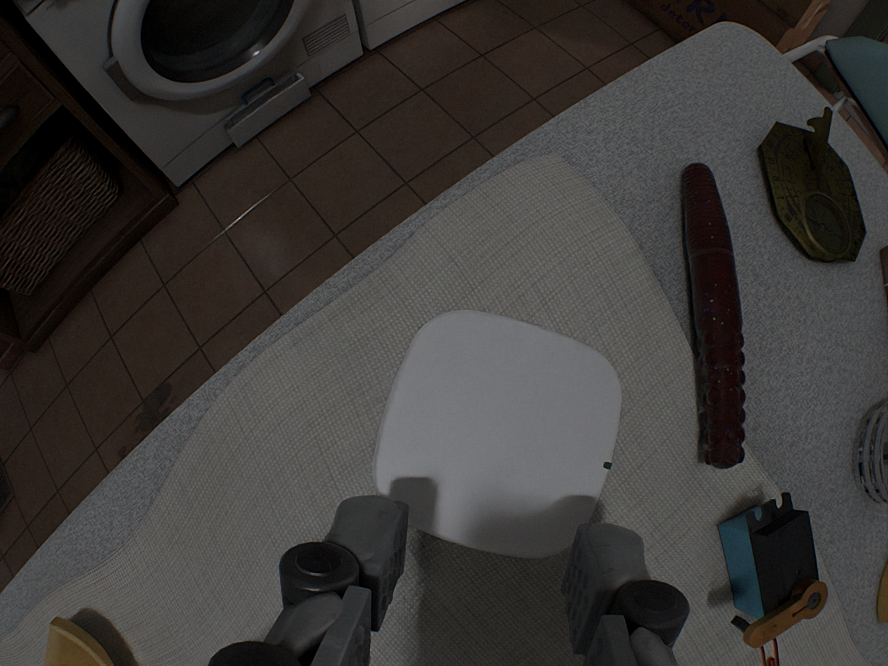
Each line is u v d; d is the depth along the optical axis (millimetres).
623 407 191
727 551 172
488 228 204
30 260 961
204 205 1174
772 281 201
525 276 201
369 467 188
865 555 174
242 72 958
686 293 200
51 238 983
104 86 749
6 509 1019
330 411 192
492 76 1233
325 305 201
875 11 835
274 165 1191
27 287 1019
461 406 145
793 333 196
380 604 83
